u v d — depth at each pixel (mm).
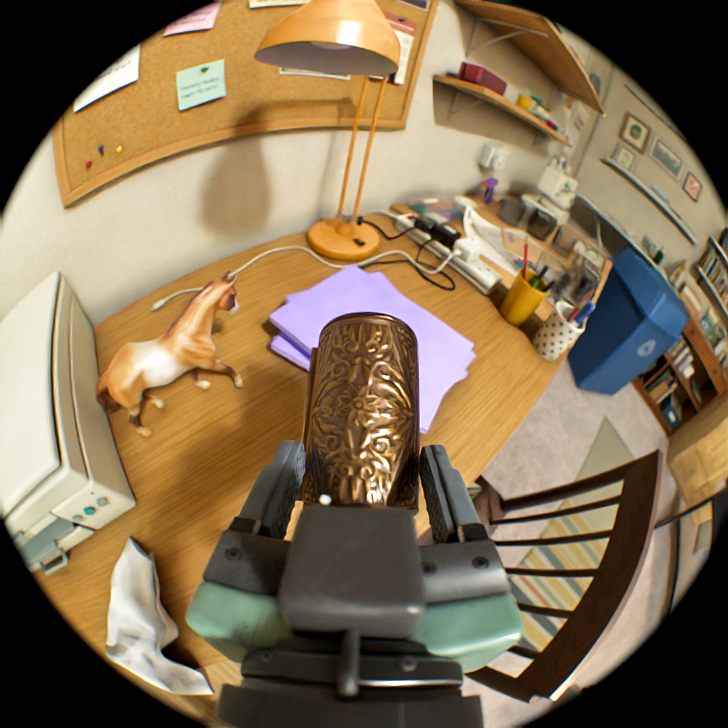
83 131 136
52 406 157
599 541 944
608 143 1098
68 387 198
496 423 402
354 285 435
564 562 889
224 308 281
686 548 793
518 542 426
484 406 416
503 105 479
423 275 561
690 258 974
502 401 426
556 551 924
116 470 239
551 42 219
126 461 276
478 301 557
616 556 204
